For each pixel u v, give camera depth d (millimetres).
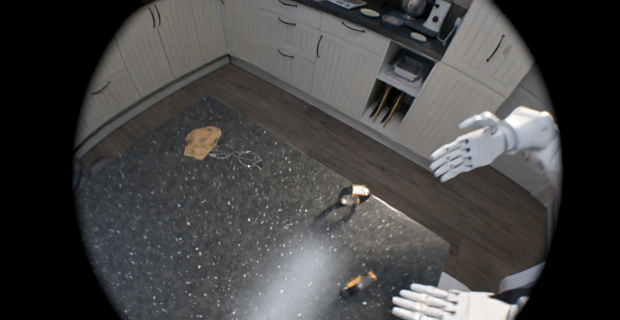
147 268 382
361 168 1761
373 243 481
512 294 482
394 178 1751
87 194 434
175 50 1683
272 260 431
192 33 1725
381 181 1715
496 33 919
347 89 1694
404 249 483
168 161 522
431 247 494
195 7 1598
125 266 374
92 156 1452
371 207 532
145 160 513
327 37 1485
